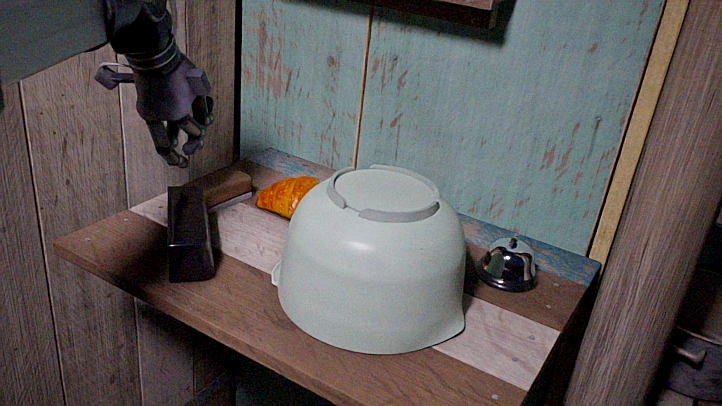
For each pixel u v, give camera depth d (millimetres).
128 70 951
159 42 708
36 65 499
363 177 748
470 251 910
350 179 739
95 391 1109
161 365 1242
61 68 856
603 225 902
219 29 1086
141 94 758
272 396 1430
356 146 1080
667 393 971
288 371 672
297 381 670
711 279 1087
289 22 1061
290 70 1094
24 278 912
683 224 710
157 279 778
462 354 709
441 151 996
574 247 935
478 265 859
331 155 1111
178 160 856
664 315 769
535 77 880
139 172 1034
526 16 859
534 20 855
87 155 937
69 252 817
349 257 659
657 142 704
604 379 821
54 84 855
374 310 669
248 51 1127
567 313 798
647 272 743
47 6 502
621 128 844
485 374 683
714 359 925
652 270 740
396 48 975
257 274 808
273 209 937
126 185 1023
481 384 669
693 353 934
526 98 897
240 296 764
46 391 1014
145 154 1033
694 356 897
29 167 863
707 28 634
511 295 821
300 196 917
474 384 668
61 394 1043
